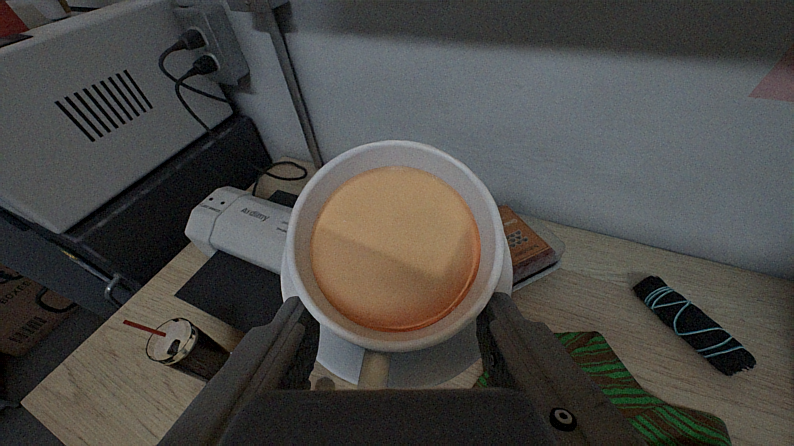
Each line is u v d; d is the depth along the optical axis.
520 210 0.527
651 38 0.301
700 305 0.399
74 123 0.412
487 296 0.108
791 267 0.402
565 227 0.501
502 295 0.116
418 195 0.136
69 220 0.434
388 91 0.469
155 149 0.511
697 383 0.342
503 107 0.412
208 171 0.588
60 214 0.424
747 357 0.325
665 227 0.437
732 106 0.312
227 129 0.606
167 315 0.455
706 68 0.300
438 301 0.122
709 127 0.333
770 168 0.336
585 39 0.324
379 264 0.127
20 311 1.184
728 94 0.307
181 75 0.517
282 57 0.483
